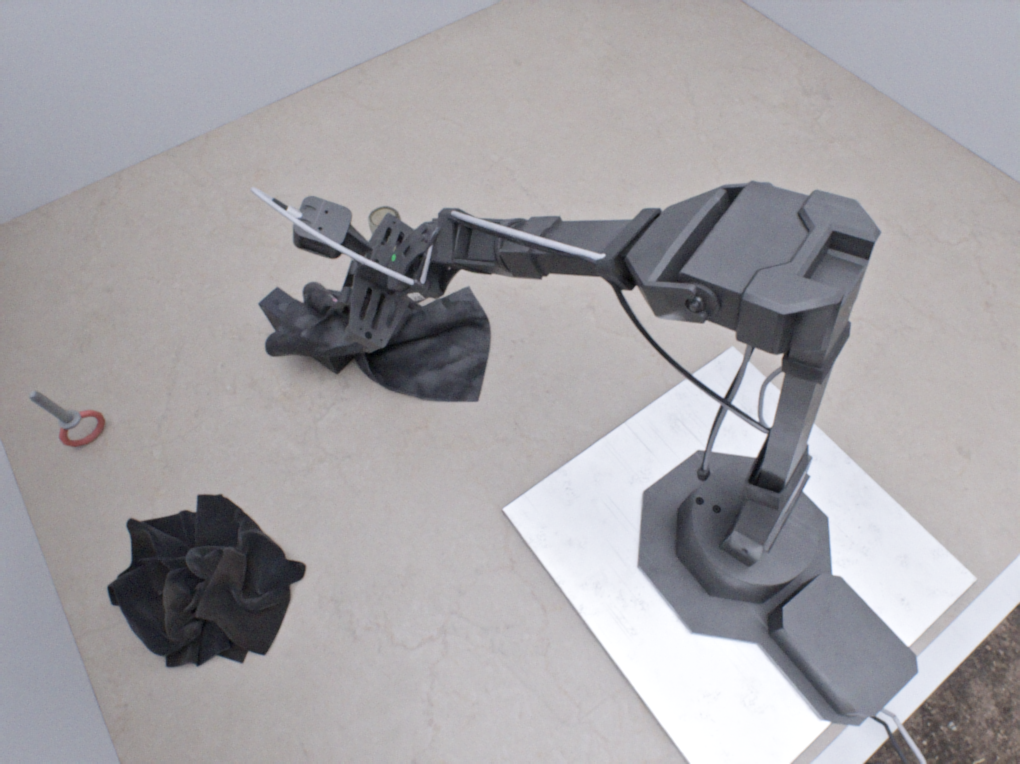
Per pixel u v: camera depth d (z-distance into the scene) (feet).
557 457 2.551
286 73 3.499
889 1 3.261
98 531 2.434
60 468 2.557
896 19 3.279
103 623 2.276
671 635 2.200
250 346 2.817
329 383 2.724
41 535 2.430
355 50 3.645
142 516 2.459
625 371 2.732
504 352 2.785
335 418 2.646
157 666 2.207
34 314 2.915
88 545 2.409
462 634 2.242
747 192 1.302
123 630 2.264
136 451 2.588
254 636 2.218
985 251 3.012
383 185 3.265
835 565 2.304
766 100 3.529
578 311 2.882
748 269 1.184
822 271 1.212
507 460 2.548
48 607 2.220
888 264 2.983
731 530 2.000
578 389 2.694
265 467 2.548
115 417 2.662
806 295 1.109
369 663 2.202
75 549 2.402
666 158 3.328
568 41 3.797
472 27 3.874
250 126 3.486
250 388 2.718
